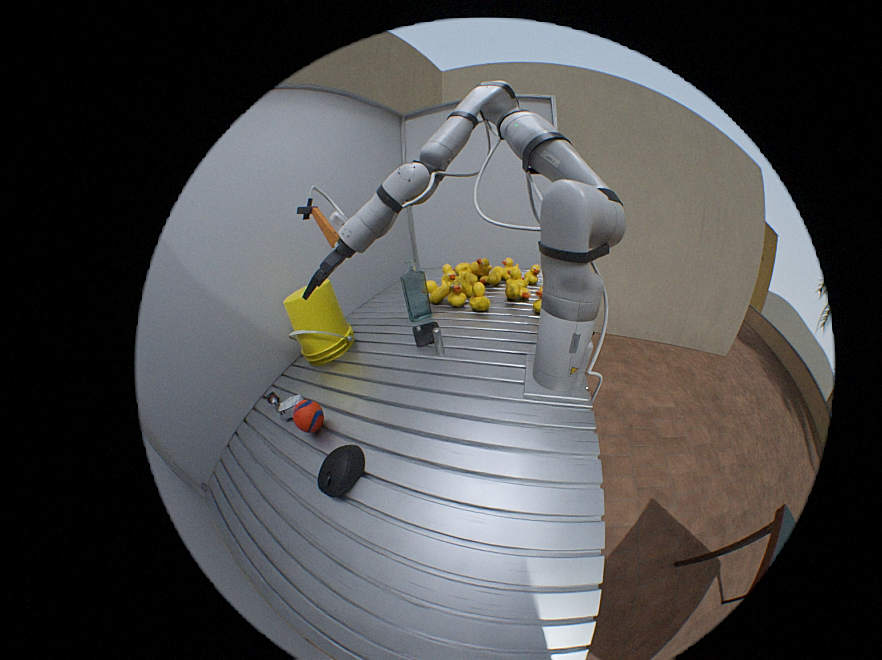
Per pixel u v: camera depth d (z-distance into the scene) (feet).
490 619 0.390
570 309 0.869
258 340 1.187
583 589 0.448
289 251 1.311
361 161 1.676
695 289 4.508
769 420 2.410
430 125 1.975
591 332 0.970
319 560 0.464
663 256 4.370
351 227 0.941
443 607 0.431
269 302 1.245
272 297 1.267
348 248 1.041
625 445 3.415
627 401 4.262
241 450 0.792
